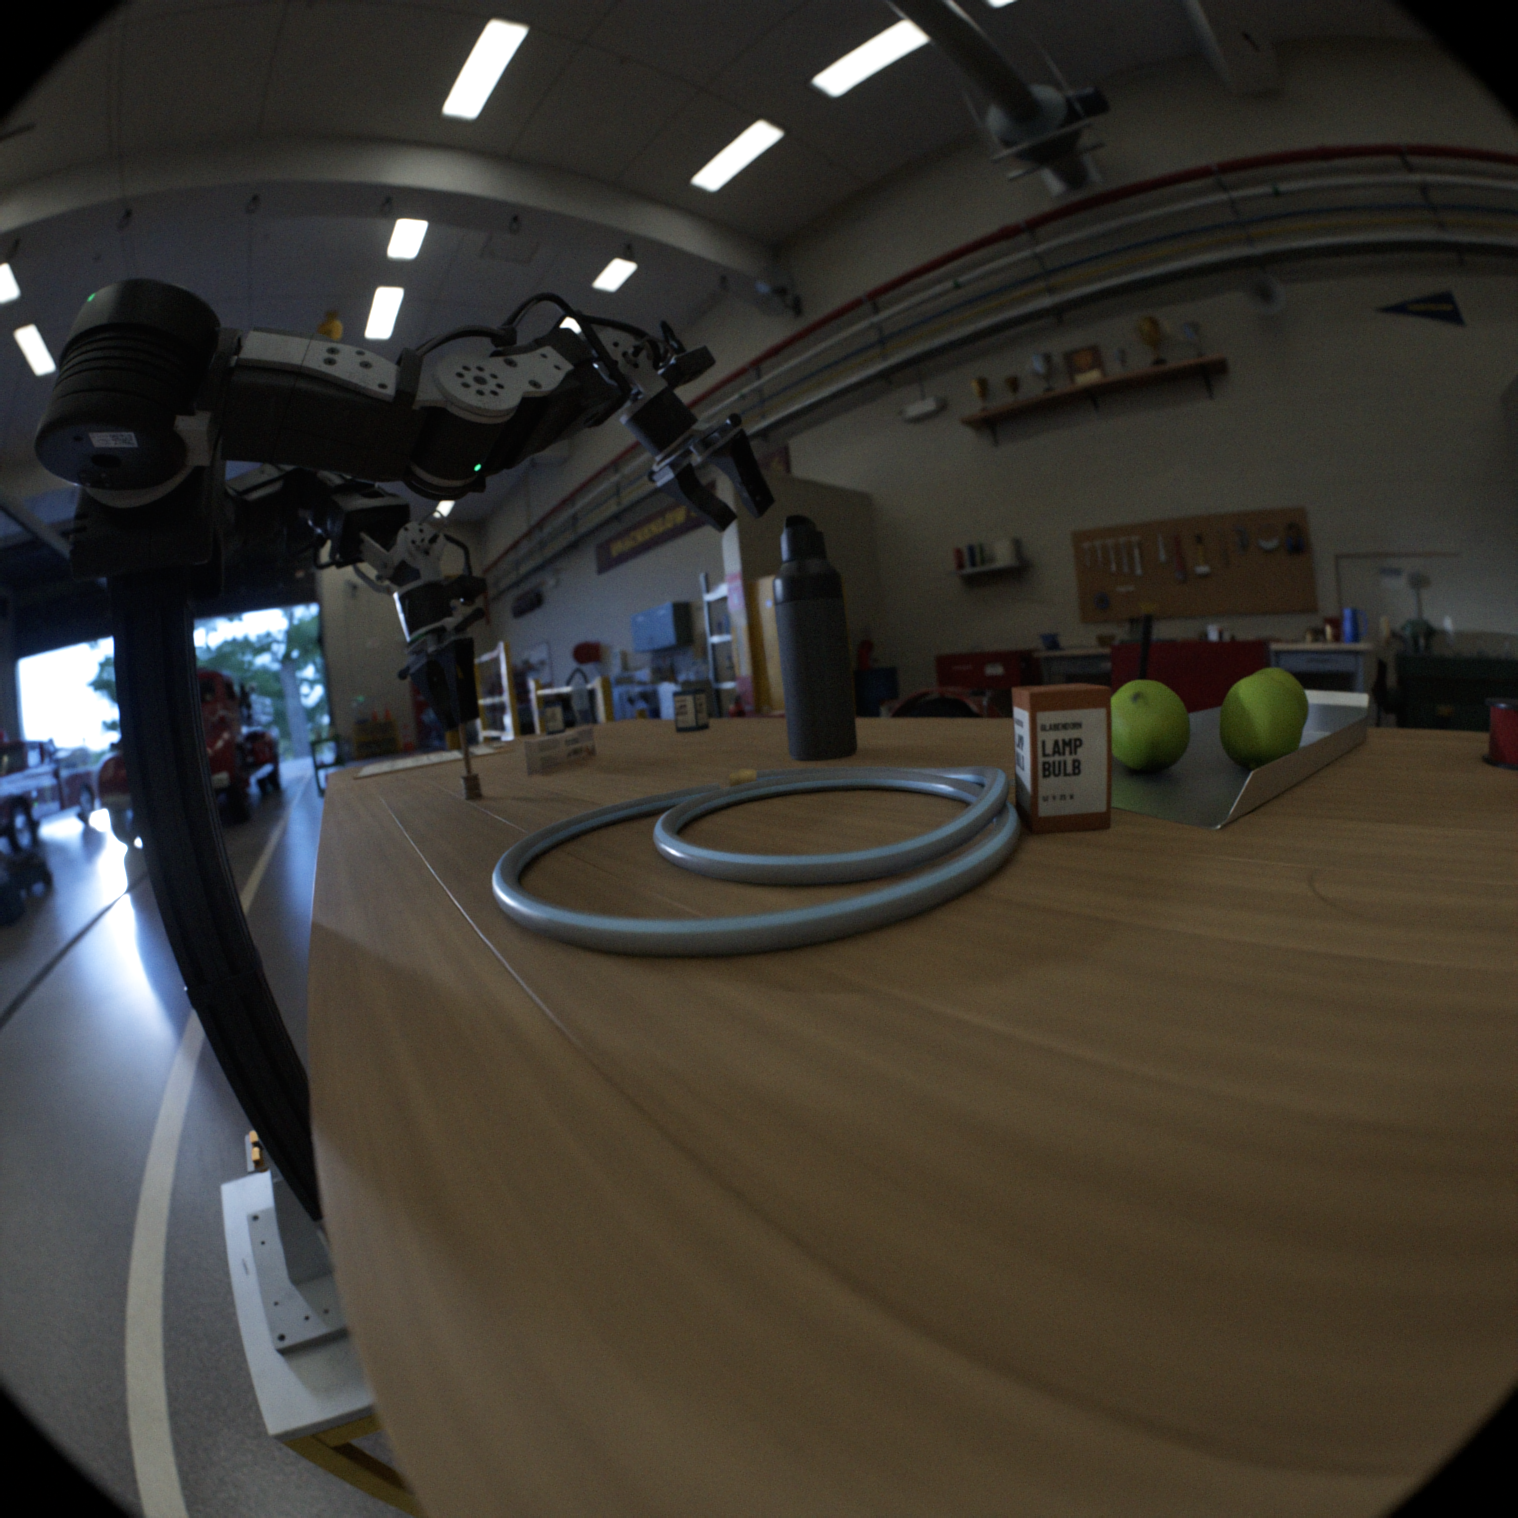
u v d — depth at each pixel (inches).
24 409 94.30
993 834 9.91
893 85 110.07
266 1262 10.85
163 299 4.77
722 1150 4.16
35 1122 20.65
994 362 161.23
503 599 561.95
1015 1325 2.14
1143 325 115.15
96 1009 47.53
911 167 153.23
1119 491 143.48
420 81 77.05
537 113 109.75
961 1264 2.72
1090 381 132.33
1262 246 81.43
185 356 5.99
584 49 84.74
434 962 7.88
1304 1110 2.84
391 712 541.45
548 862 12.84
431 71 74.57
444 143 110.29
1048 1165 3.40
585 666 428.72
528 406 12.61
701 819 15.61
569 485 407.98
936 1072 4.83
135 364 4.88
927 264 159.75
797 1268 2.91
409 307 204.39
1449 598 73.96
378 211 115.42
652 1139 4.32
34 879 97.68
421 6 45.93
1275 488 107.52
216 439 8.24
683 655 327.31
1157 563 139.49
